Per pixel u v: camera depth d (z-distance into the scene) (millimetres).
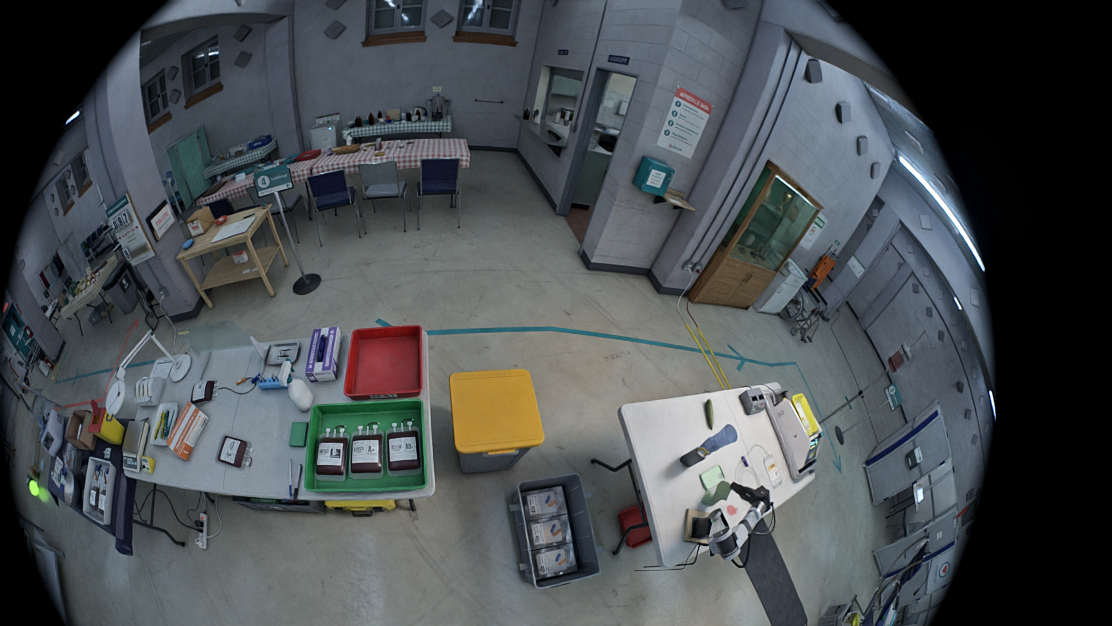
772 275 2694
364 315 2354
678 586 1487
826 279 6076
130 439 756
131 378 1617
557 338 2460
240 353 1197
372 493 985
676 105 1496
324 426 1083
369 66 3046
